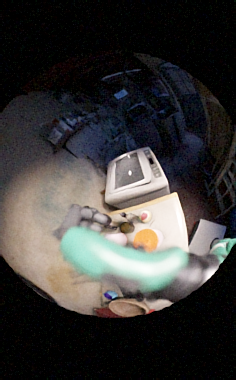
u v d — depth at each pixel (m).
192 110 0.843
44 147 0.562
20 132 0.302
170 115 0.880
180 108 1.017
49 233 0.394
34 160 0.458
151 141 2.223
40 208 0.416
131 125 4.007
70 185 0.713
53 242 0.383
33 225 0.320
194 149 1.151
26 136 0.377
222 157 0.451
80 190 0.790
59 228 0.066
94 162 1.103
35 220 0.349
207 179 0.796
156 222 0.439
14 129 0.219
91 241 0.056
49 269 0.218
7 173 0.219
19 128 0.277
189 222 0.793
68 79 0.571
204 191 0.769
